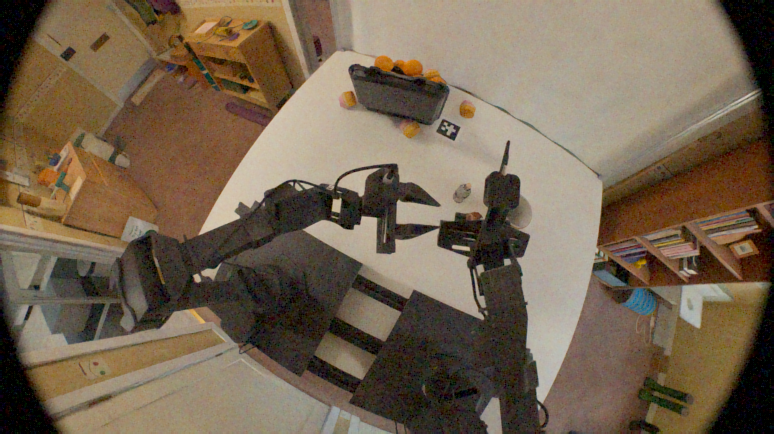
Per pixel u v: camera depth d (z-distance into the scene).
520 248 0.342
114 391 0.361
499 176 0.278
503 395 0.183
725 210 0.335
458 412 0.344
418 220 0.707
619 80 0.428
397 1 0.610
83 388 0.285
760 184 0.237
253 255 0.611
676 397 0.796
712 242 0.468
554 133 0.776
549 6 0.392
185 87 1.961
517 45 0.560
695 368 0.809
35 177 0.688
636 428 0.908
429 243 0.688
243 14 1.090
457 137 0.794
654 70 0.329
